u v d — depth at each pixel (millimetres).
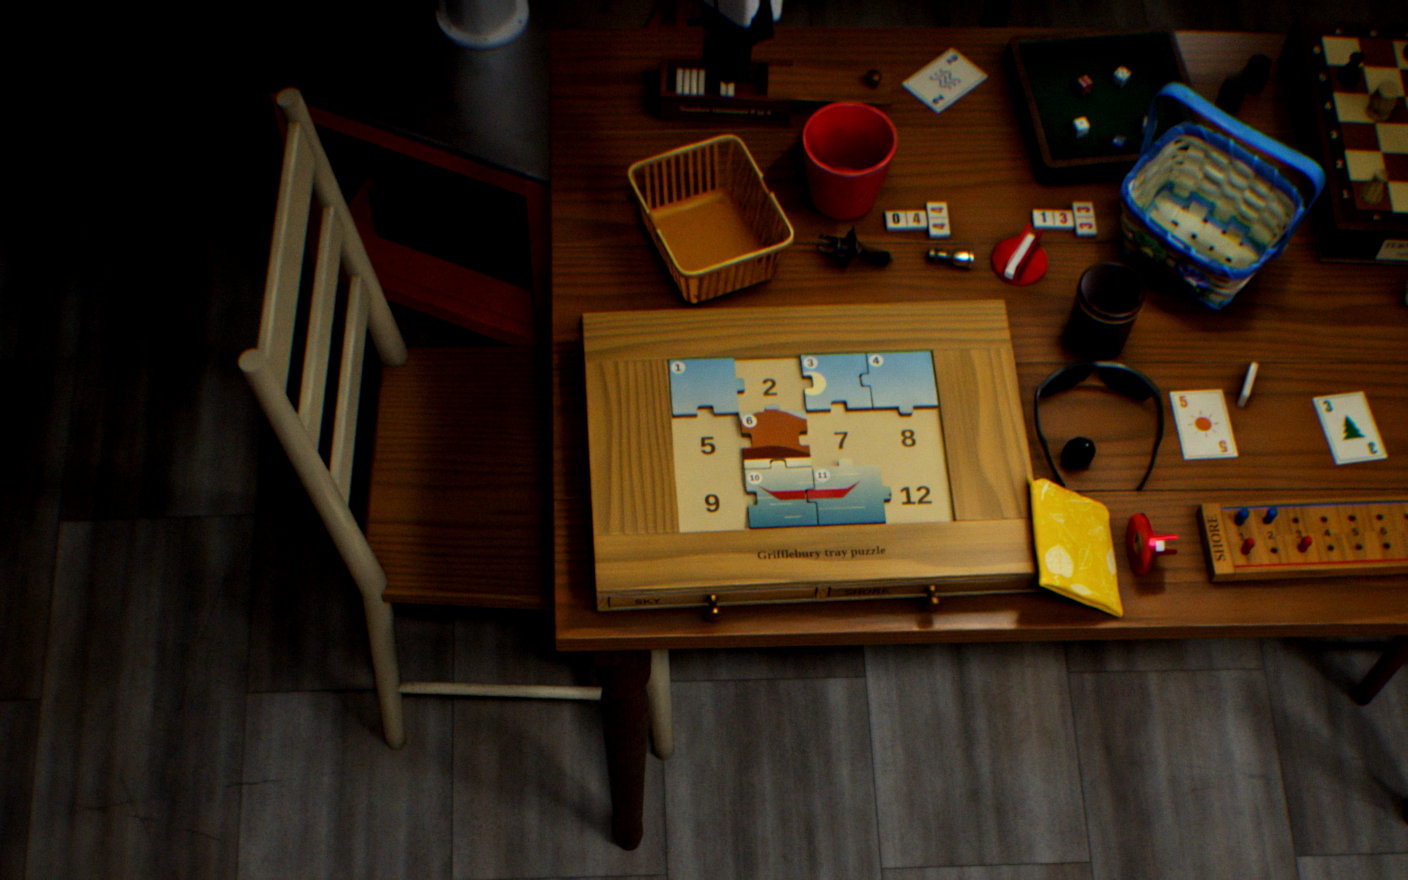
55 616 2724
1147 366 2064
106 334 2906
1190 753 2715
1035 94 2191
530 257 2618
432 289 2694
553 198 2116
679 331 1998
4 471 2810
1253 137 1898
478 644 2733
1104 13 3232
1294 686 2762
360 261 2191
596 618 1923
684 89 2145
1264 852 2664
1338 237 2082
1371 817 2690
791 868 2627
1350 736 2736
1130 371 2009
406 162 2650
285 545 2781
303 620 2737
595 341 1989
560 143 2146
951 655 2757
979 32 2234
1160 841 2664
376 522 2291
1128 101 2194
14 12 2858
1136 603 1955
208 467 2825
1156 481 2010
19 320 2911
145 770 2642
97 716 2669
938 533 1920
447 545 2283
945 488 1949
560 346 2042
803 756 2689
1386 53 2171
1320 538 1967
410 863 2607
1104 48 2213
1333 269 2126
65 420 2846
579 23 2435
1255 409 2050
